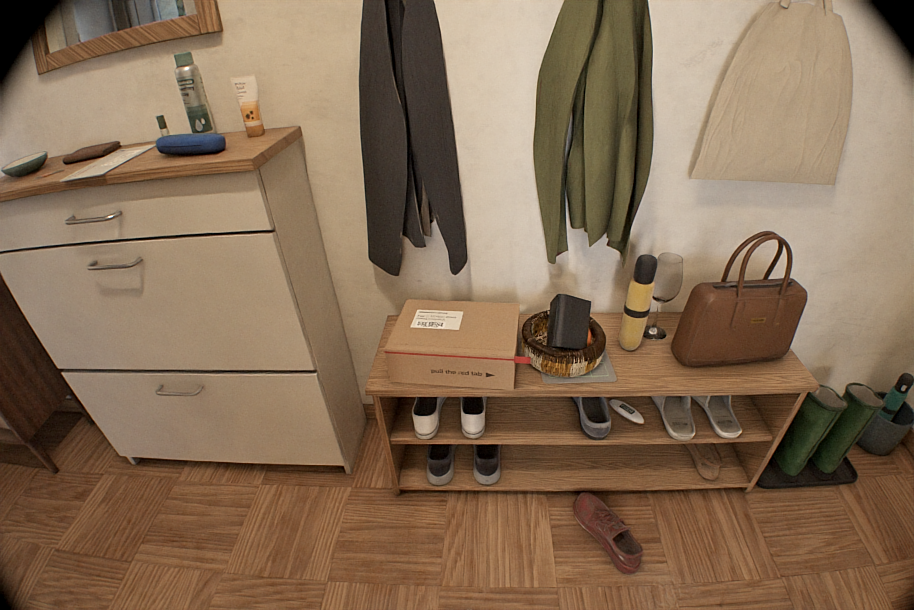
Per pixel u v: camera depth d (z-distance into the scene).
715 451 1.395
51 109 1.009
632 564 1.125
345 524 1.304
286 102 1.015
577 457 1.406
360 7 0.894
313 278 1.146
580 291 1.294
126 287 1.019
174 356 1.145
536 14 0.893
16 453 1.522
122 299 1.040
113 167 0.852
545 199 1.096
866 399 1.200
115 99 1.004
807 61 0.857
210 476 1.450
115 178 0.837
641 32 0.851
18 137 1.047
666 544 1.209
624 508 1.308
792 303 1.003
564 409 1.305
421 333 1.089
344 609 1.107
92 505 1.351
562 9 0.841
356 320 1.387
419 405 1.308
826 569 1.100
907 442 1.380
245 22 0.910
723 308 0.993
